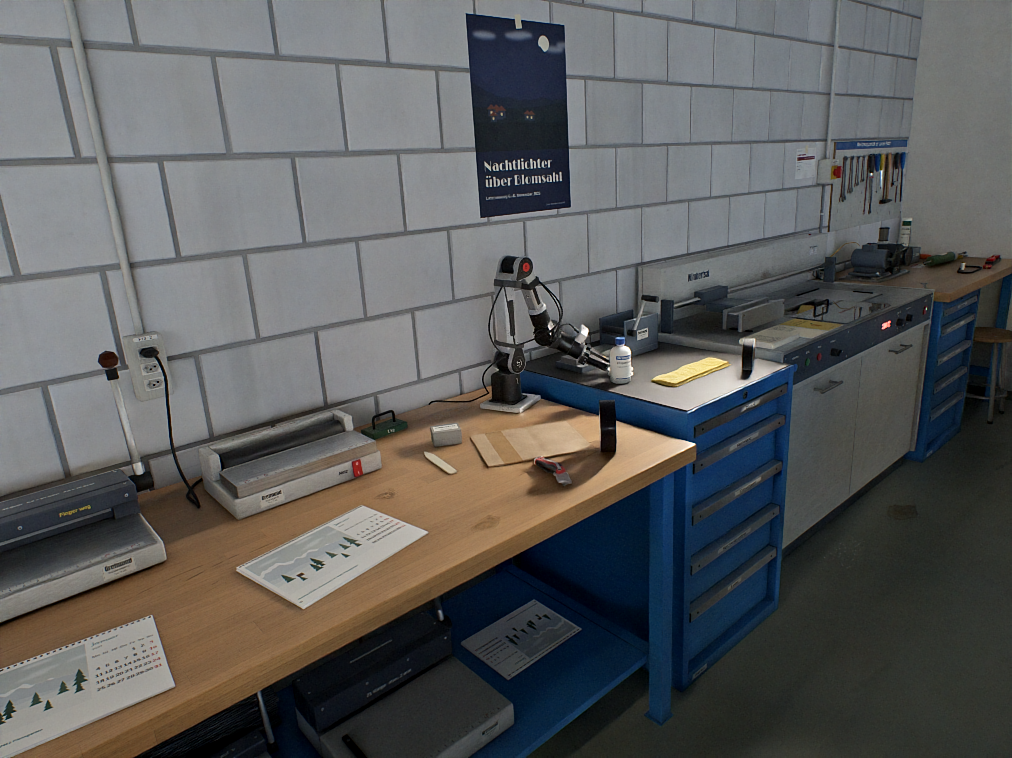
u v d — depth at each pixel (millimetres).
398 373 2076
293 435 1656
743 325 2569
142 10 1472
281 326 1804
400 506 1478
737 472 2090
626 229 2660
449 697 1702
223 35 1586
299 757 1636
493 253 2239
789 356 2335
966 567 2577
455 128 2055
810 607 2401
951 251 4058
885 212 4249
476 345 2260
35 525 1276
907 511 3003
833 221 3798
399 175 1965
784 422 2179
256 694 1603
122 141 1490
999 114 3955
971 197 4150
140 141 1513
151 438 1639
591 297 2596
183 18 1526
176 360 1649
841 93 3633
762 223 3325
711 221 3034
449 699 1696
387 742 1577
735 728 1908
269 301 1771
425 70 1955
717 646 2165
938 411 3486
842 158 3735
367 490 1564
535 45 2199
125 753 905
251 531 1408
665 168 2752
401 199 1983
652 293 2661
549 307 2455
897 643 2200
